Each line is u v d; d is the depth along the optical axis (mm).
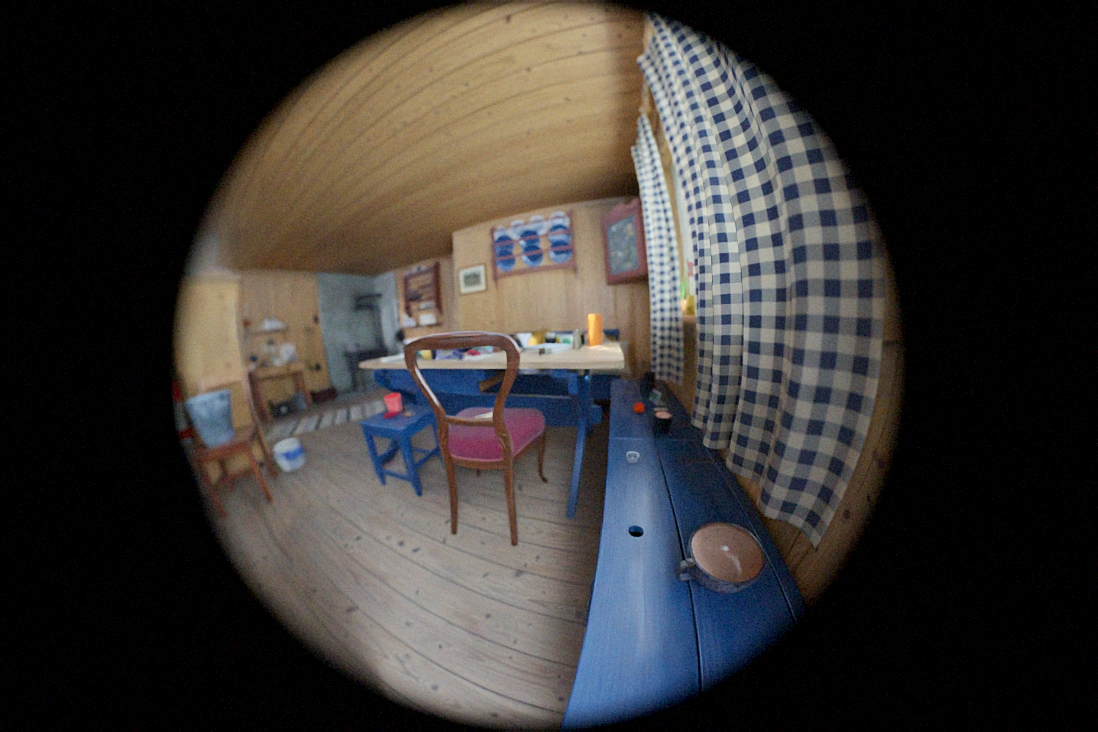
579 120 1031
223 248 1180
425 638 427
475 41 481
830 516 148
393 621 459
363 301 3829
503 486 1242
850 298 145
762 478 304
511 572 707
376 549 748
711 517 415
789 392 230
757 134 204
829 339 176
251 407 995
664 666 158
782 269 257
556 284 2393
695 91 310
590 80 730
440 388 1293
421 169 1350
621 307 2229
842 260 145
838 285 156
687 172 540
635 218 1668
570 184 1793
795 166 156
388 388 1524
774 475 240
